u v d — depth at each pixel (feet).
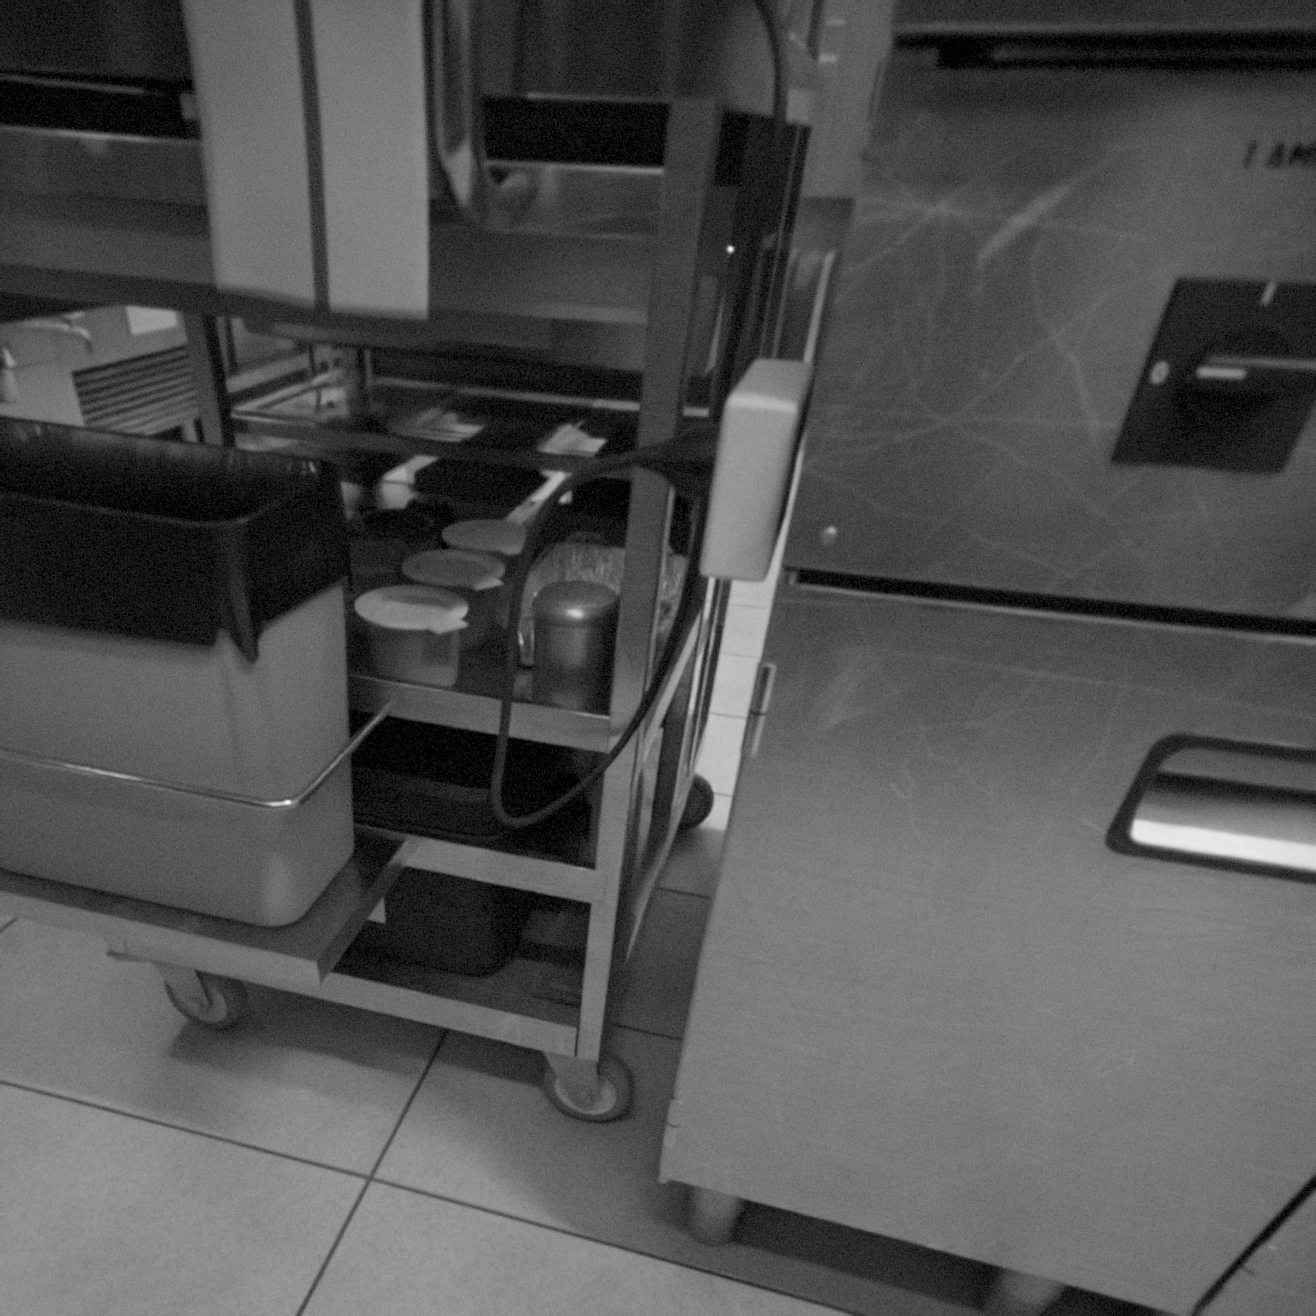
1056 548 1.428
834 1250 3.111
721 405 1.952
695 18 1.580
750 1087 2.307
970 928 1.874
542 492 10.049
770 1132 2.383
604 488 3.317
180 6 1.765
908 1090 2.171
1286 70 1.162
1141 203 1.240
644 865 3.778
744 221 2.645
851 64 10.325
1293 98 1.167
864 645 1.605
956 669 1.588
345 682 2.366
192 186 1.933
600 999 2.940
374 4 1.454
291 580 1.968
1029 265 1.294
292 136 1.565
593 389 4.207
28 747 2.240
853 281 1.350
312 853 2.411
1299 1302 2.227
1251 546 1.368
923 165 1.278
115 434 2.233
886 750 1.703
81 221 2.102
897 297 1.345
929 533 1.461
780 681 1.681
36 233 2.144
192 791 2.097
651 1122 3.497
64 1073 3.596
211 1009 3.725
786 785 1.797
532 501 4.329
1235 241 1.234
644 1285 2.989
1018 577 1.457
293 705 2.128
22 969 4.036
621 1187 3.270
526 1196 3.228
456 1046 3.765
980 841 1.758
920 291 1.336
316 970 2.349
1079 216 1.261
